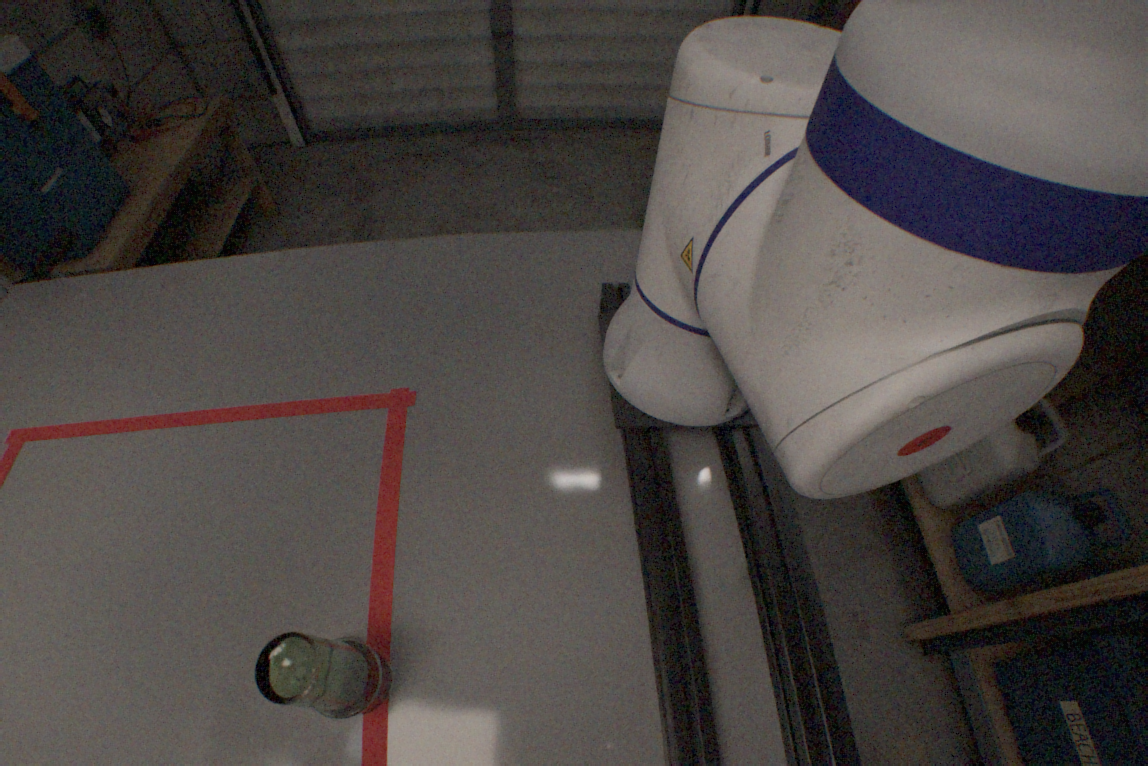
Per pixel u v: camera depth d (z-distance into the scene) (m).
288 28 1.711
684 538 0.462
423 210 1.860
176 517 0.467
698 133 0.246
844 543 1.238
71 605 0.425
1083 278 0.135
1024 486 1.112
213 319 0.593
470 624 0.425
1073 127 0.101
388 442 0.505
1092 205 0.112
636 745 0.384
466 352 0.561
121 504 0.473
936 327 0.162
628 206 1.882
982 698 0.944
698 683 0.367
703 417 0.445
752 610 0.433
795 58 0.225
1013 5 0.098
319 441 0.507
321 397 0.533
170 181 1.208
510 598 0.436
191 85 1.829
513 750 0.382
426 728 0.388
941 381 0.168
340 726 0.386
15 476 0.488
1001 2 0.099
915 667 1.098
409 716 0.392
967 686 0.980
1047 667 0.834
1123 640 0.704
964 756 1.009
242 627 0.420
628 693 0.402
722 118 0.230
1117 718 0.703
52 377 0.553
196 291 0.619
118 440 0.509
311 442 0.506
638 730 0.389
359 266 0.635
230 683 0.398
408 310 0.594
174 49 1.718
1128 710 0.678
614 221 1.831
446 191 1.924
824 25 1.784
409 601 0.433
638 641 0.421
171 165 1.244
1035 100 0.102
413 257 0.642
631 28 1.799
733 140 0.235
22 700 0.385
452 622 0.426
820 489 0.259
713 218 0.255
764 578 0.413
